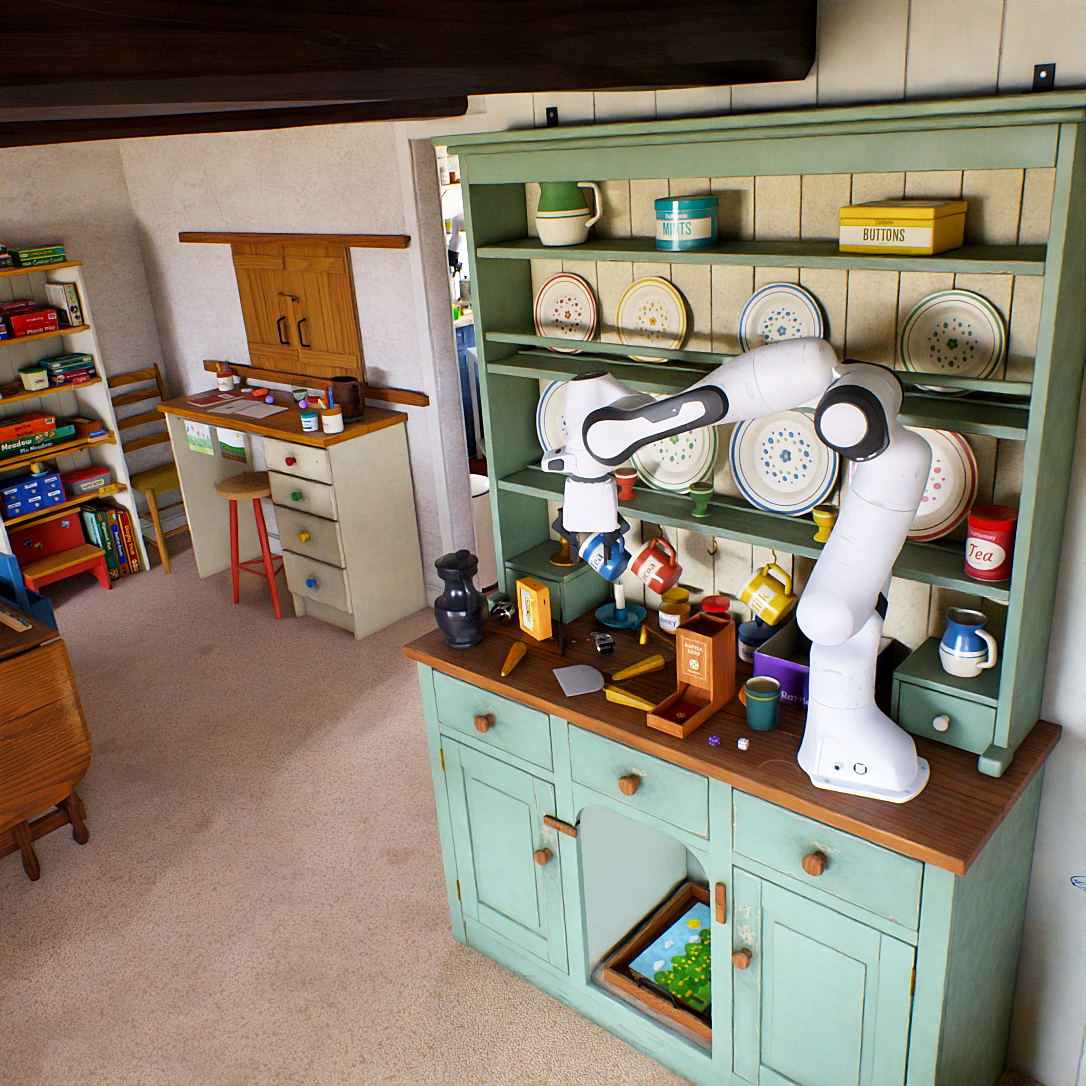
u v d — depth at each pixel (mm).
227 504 5219
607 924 2476
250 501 5317
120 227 5253
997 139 1515
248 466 5267
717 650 2019
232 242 4717
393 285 4175
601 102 2155
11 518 4800
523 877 2457
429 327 4107
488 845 2510
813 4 1797
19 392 4773
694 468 2245
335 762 3582
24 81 877
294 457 4254
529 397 2498
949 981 1763
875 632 1774
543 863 2325
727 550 2303
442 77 1230
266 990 2640
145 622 4759
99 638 4636
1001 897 1928
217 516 5189
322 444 4078
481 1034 2464
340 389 4206
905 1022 1825
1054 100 1412
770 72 1763
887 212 1684
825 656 1778
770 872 1923
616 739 2047
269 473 4420
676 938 2518
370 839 3176
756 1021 2079
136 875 3097
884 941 1796
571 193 2131
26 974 2751
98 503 5423
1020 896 2049
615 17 1422
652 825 2094
